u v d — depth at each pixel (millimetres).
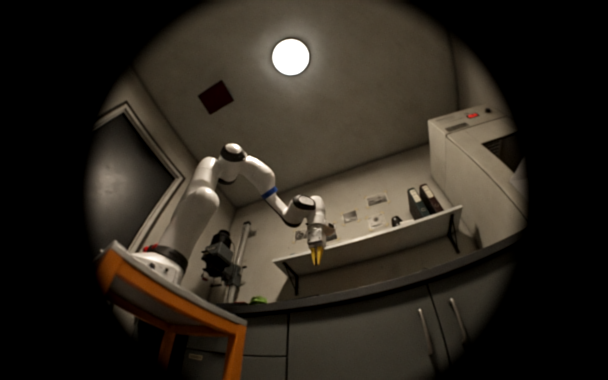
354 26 1223
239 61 1399
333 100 1628
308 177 2154
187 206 597
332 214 1720
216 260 1336
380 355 440
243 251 1695
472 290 441
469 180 934
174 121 1700
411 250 1191
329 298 606
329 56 1389
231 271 1449
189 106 1618
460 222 1150
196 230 601
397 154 1929
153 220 1321
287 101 1635
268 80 1514
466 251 1005
